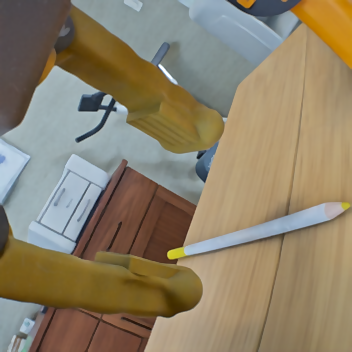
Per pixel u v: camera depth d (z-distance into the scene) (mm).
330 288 121
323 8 146
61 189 1183
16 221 1449
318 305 122
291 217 159
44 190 1568
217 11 952
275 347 129
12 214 1451
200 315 203
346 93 181
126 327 1070
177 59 2040
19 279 78
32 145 1621
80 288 94
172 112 132
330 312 114
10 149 1547
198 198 1973
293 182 190
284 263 158
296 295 137
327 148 174
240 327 160
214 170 331
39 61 51
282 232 169
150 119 133
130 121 139
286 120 240
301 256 149
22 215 1472
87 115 1838
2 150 1525
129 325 1078
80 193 1212
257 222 203
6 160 1518
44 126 1691
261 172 235
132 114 138
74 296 91
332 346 103
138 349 1062
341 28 149
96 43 105
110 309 101
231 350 155
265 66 357
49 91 1780
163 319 249
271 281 160
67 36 93
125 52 115
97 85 121
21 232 1441
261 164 241
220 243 219
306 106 221
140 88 122
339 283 118
